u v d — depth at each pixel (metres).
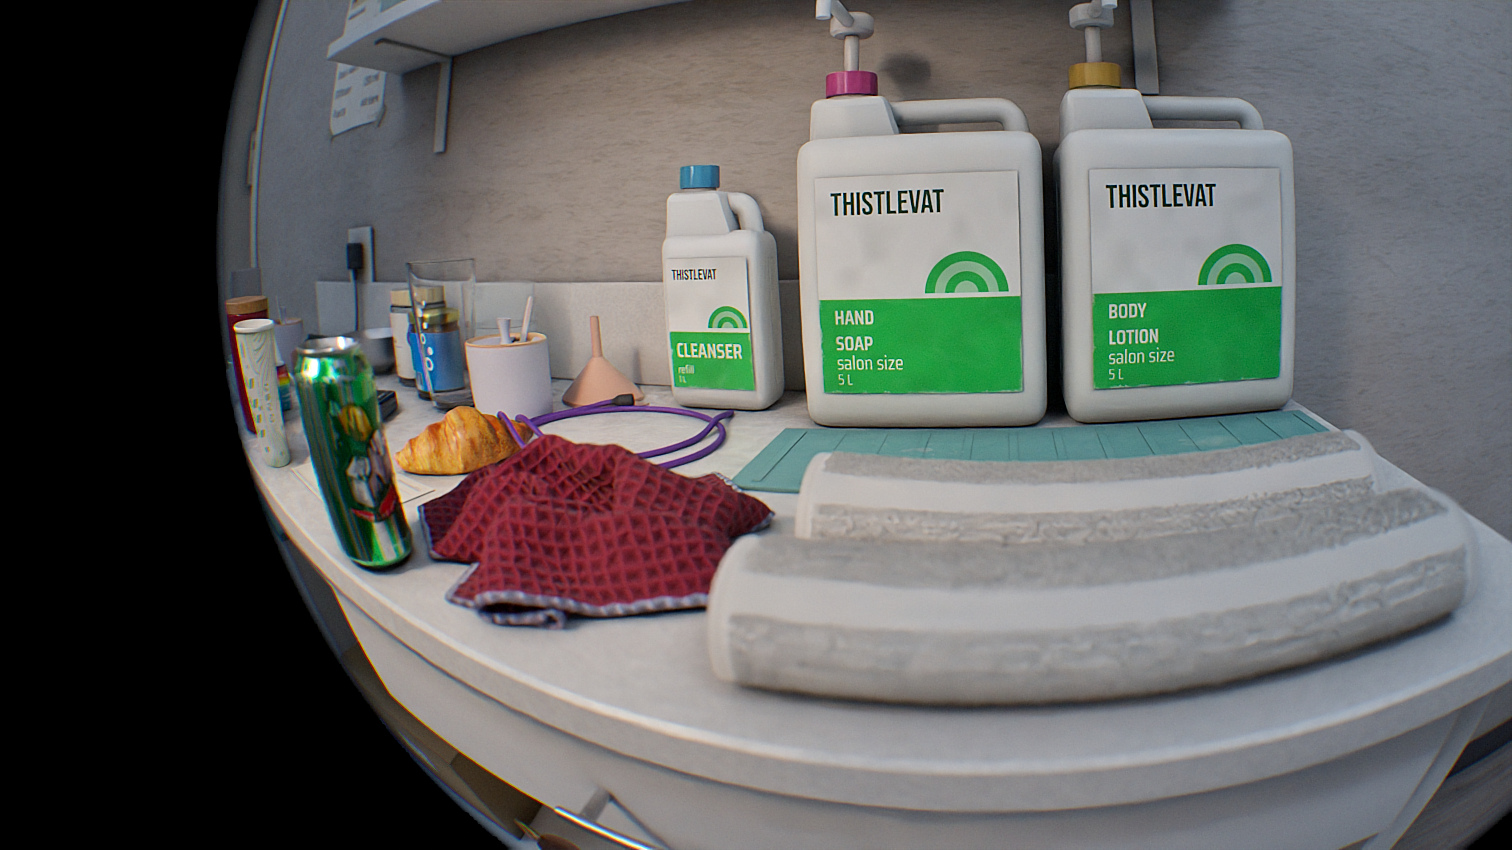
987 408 0.569
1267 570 0.222
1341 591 0.207
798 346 0.715
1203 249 0.558
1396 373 0.715
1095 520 0.311
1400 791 0.191
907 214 0.562
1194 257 0.559
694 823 0.198
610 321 0.719
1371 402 0.716
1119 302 0.561
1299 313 0.715
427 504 0.290
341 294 0.733
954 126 0.716
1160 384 0.563
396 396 0.547
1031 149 0.563
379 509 0.215
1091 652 0.203
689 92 0.720
